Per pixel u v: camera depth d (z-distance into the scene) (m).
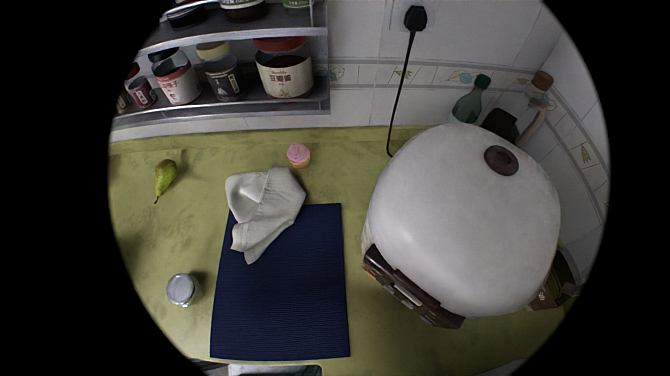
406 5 0.361
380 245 0.293
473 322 0.404
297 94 0.396
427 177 0.287
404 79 0.503
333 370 0.351
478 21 0.396
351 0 0.355
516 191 0.284
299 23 0.293
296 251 0.461
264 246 0.448
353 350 0.371
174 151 0.587
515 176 0.298
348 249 0.474
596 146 0.365
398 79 0.502
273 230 0.462
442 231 0.248
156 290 0.389
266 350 0.357
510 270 0.227
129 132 0.525
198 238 0.461
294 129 0.591
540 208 0.272
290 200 0.509
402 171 0.296
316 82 0.460
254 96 0.425
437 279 0.238
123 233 0.442
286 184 0.524
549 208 0.276
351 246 0.478
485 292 0.220
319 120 0.585
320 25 0.292
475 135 0.341
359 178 0.576
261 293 0.410
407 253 0.252
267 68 0.346
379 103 0.556
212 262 0.437
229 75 0.363
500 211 0.264
